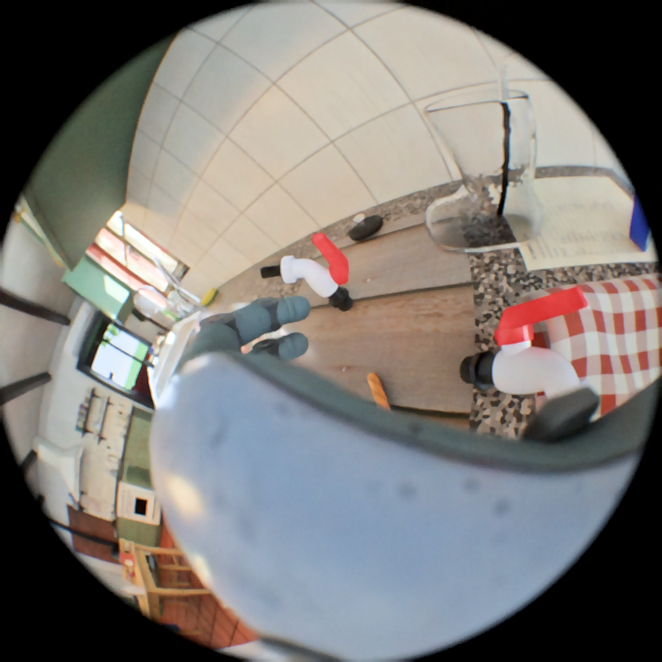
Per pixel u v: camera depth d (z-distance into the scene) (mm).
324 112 215
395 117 197
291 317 107
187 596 811
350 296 276
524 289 135
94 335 2145
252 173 350
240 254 629
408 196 315
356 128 232
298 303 107
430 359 170
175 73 104
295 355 110
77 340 1712
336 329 262
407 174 283
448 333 170
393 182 307
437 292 196
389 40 76
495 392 123
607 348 53
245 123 242
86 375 1881
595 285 66
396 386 178
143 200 441
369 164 288
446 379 153
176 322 1567
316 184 354
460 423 129
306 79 161
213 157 314
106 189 277
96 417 1862
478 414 124
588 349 62
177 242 636
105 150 162
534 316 72
